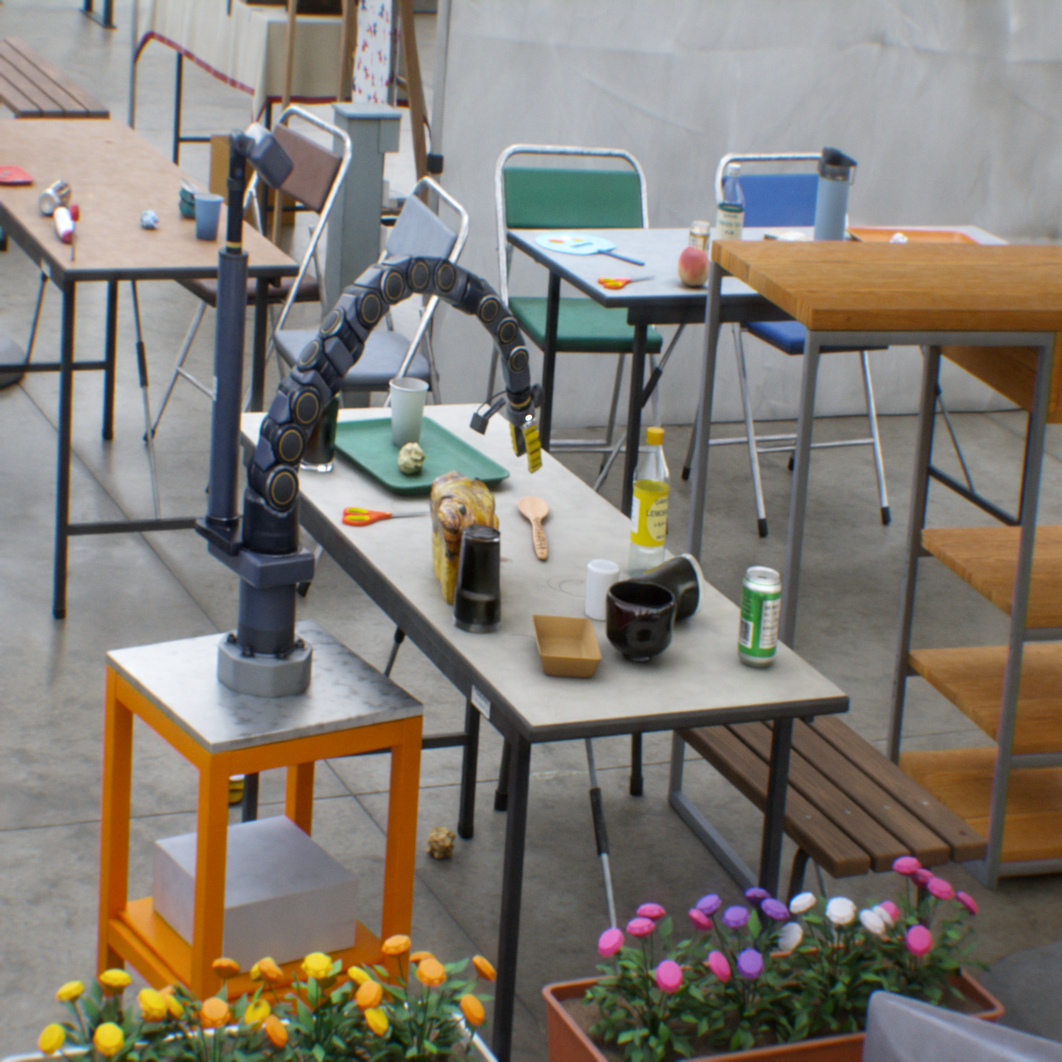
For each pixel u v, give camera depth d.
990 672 6.361
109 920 4.982
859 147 8.963
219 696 4.787
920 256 6.097
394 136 8.324
